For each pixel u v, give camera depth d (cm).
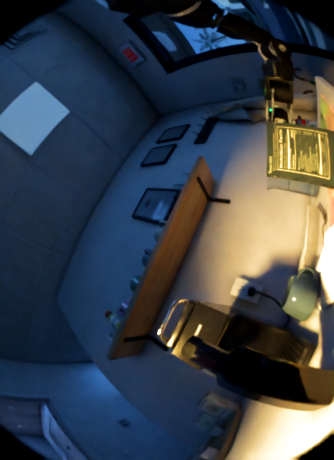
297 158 23.9
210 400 31.8
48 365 107.9
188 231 70.8
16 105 50.7
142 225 98.3
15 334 83.2
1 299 75.8
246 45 51.6
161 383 50.7
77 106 97.5
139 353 61.8
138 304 54.5
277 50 10.7
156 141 143.9
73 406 70.5
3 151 60.8
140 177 125.5
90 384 120.3
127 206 116.4
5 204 75.4
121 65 104.9
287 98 21.0
